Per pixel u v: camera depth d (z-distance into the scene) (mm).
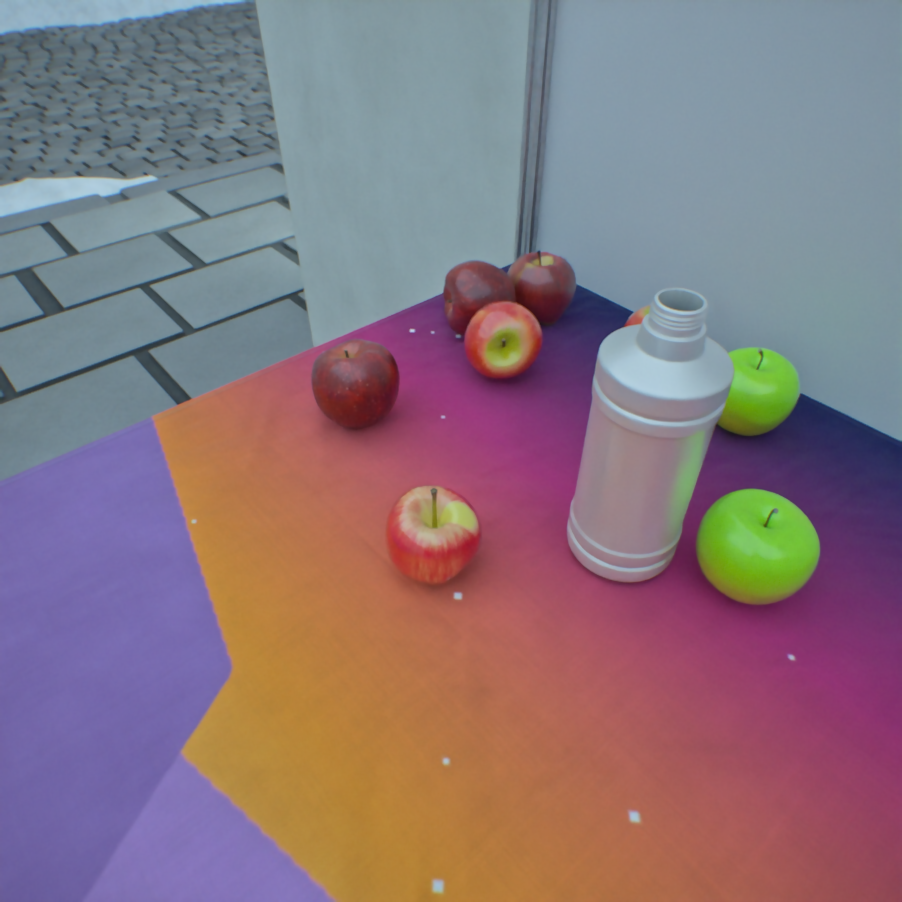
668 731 406
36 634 455
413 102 1333
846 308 588
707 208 645
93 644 449
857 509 542
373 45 1350
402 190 1491
